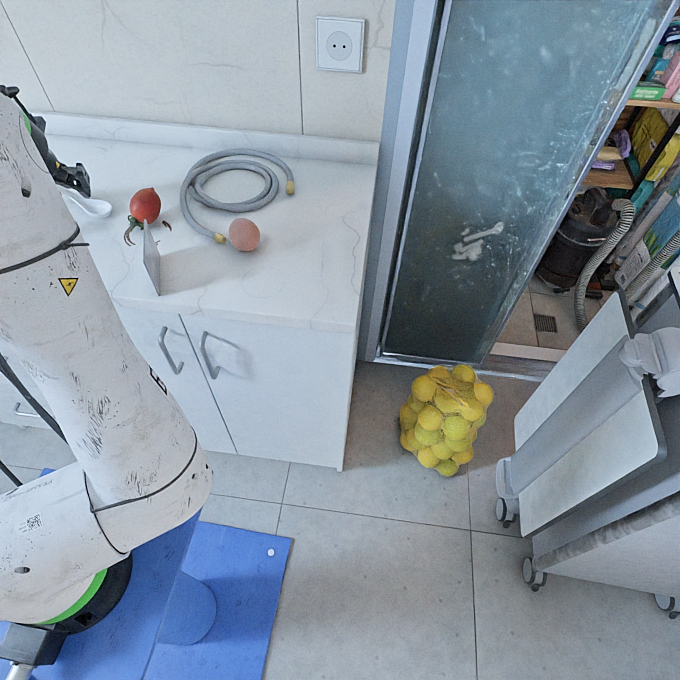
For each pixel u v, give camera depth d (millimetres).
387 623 1237
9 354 1062
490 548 1357
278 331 842
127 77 969
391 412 1620
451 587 1293
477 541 1368
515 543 1368
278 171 1019
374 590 1284
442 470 1448
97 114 1048
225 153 1039
